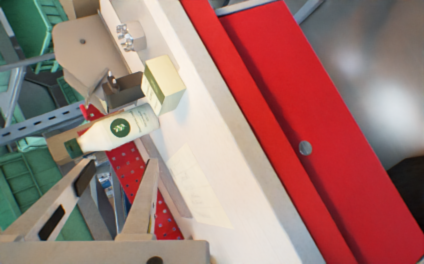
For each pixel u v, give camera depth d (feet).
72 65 1.908
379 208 1.357
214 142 1.246
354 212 1.303
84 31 2.000
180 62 1.189
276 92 1.341
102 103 2.175
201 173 1.610
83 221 3.111
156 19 1.211
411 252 1.348
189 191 2.059
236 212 1.394
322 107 1.410
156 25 1.240
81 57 1.943
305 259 1.039
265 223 1.152
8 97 5.076
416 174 2.931
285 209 1.068
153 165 0.644
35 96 8.405
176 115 1.547
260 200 1.099
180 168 1.990
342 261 1.110
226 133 1.102
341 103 1.461
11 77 4.629
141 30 1.406
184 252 0.328
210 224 1.950
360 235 1.279
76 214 3.093
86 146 1.736
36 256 0.319
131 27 1.387
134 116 1.855
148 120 1.885
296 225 1.065
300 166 1.165
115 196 4.928
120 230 4.807
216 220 1.771
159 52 1.353
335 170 1.332
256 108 1.170
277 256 1.193
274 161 1.131
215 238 2.007
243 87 1.177
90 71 1.937
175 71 1.252
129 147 3.358
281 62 1.401
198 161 1.564
